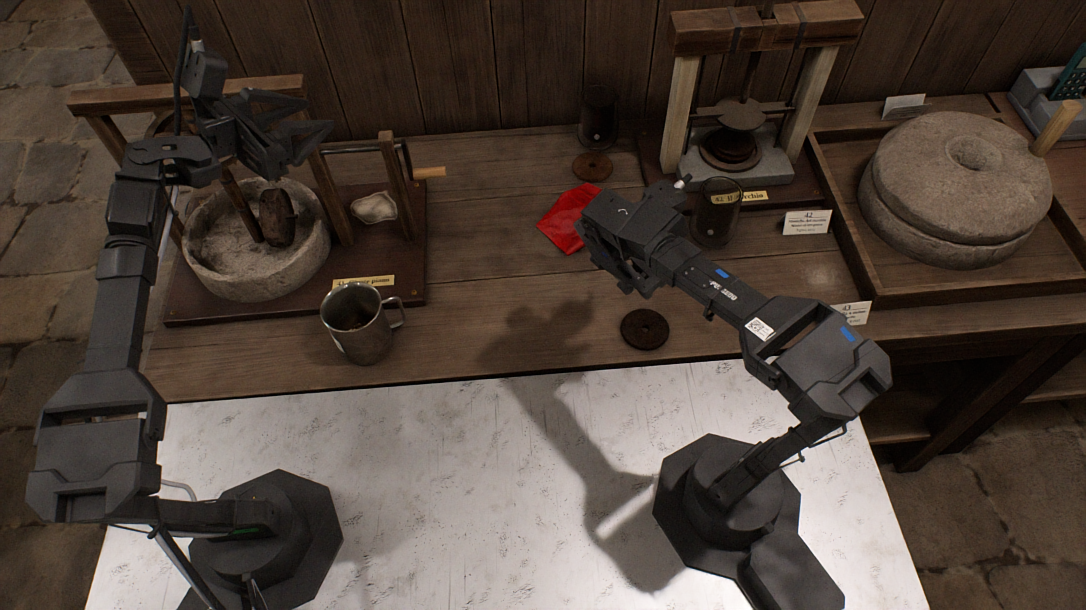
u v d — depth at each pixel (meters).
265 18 1.258
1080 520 1.799
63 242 2.404
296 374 1.175
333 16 1.267
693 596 0.950
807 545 0.986
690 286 0.740
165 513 0.695
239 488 0.965
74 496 0.615
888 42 1.421
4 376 2.109
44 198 2.525
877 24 1.383
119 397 0.633
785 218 1.305
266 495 0.959
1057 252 1.274
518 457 1.069
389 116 1.463
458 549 0.992
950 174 1.201
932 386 2.024
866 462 1.053
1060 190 1.376
